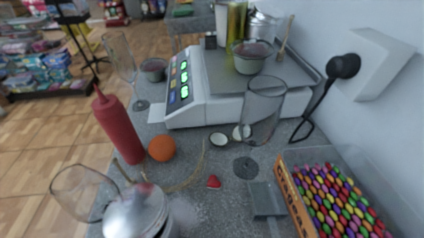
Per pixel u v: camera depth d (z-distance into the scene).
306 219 0.257
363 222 0.275
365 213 0.284
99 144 1.574
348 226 0.279
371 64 0.246
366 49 0.251
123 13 3.899
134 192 0.255
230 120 0.459
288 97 0.417
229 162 0.399
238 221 0.314
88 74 2.502
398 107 0.275
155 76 0.624
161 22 4.042
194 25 1.331
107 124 0.306
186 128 0.481
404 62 0.236
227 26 0.472
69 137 1.657
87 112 1.902
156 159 0.386
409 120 0.263
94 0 6.419
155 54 2.842
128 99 2.025
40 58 1.804
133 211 0.227
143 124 0.502
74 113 1.903
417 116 0.253
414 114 0.256
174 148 0.393
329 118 0.422
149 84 0.648
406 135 0.268
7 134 1.735
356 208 0.289
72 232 1.087
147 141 0.457
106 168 1.395
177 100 0.459
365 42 0.252
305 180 0.331
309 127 0.458
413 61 0.251
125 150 0.364
